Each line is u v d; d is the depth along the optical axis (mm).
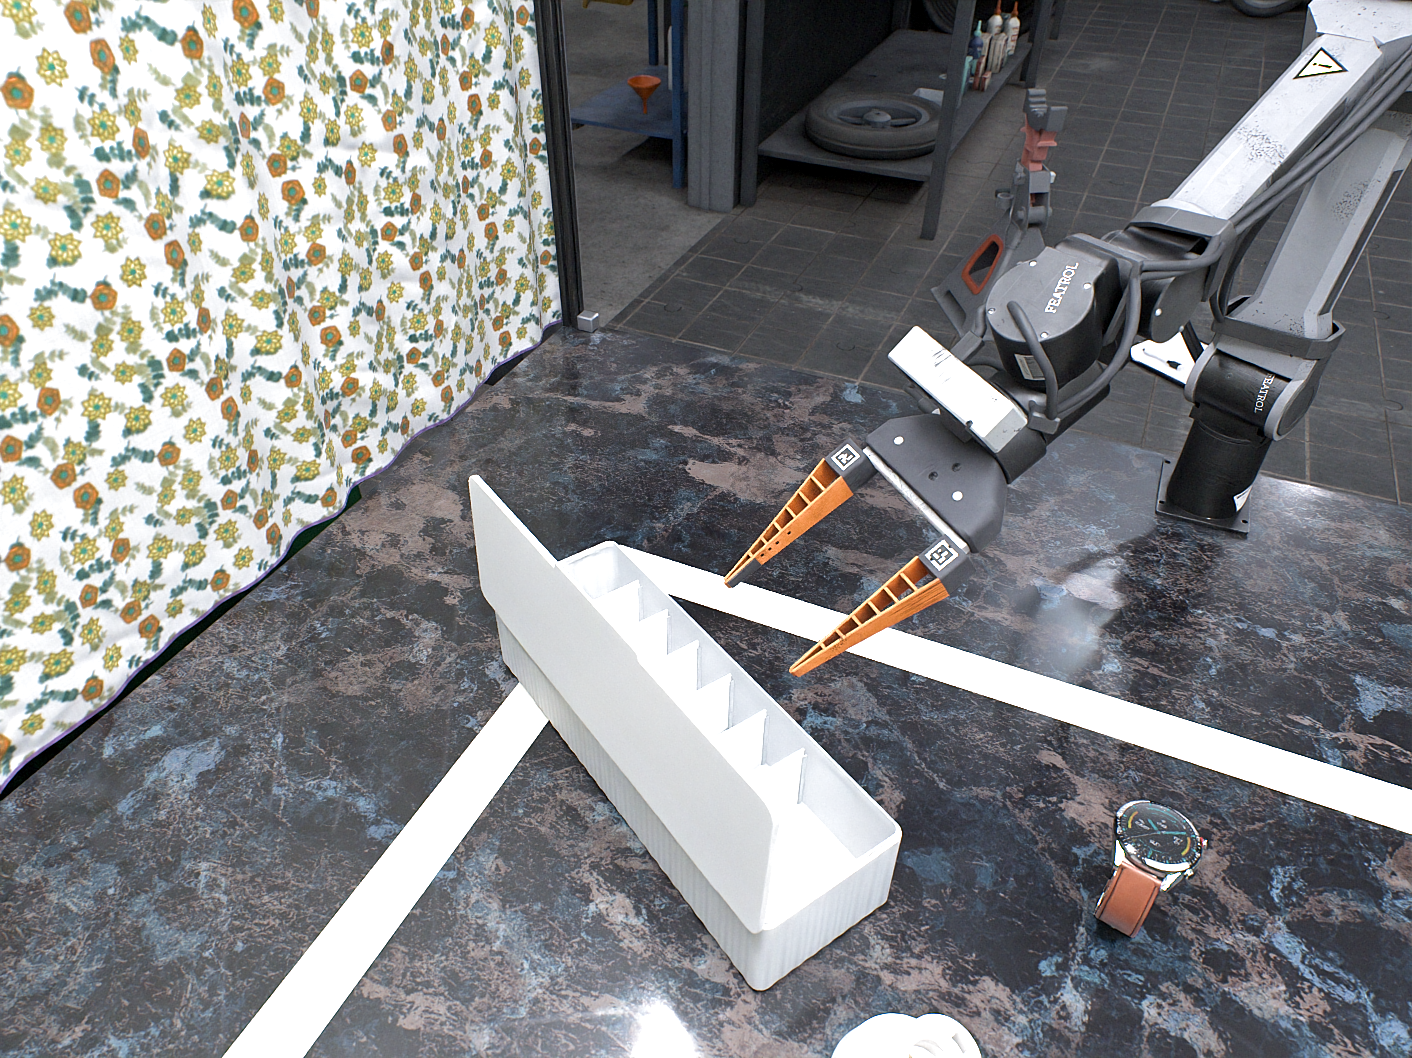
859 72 3908
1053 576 863
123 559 726
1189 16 5351
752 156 3225
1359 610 836
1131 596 845
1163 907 628
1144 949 606
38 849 649
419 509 922
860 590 846
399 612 818
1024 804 683
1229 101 4243
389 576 851
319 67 774
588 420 1040
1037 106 2481
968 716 742
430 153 908
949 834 664
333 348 868
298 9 741
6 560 640
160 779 691
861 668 777
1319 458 2254
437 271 958
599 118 3463
